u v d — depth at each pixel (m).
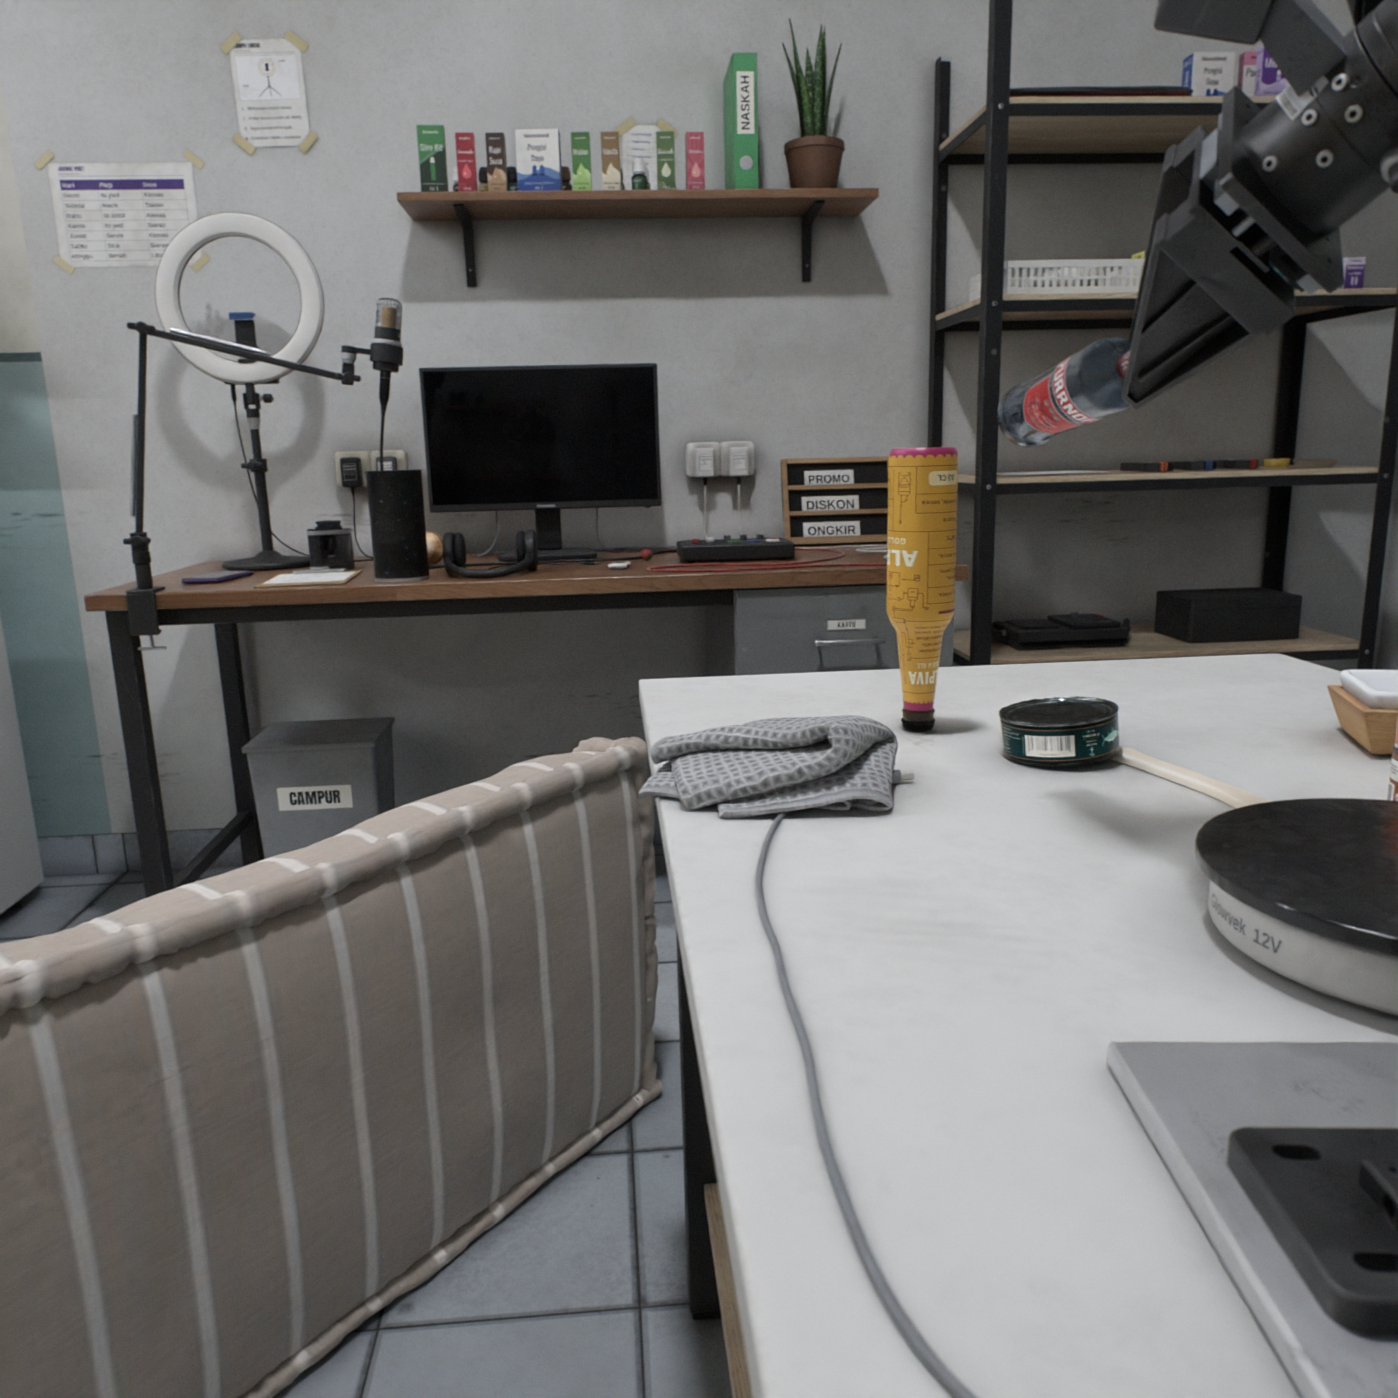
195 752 2.705
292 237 2.283
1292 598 2.520
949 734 0.919
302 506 2.600
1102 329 2.661
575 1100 1.550
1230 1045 0.419
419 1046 1.291
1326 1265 0.293
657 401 2.405
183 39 2.372
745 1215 0.349
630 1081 1.665
